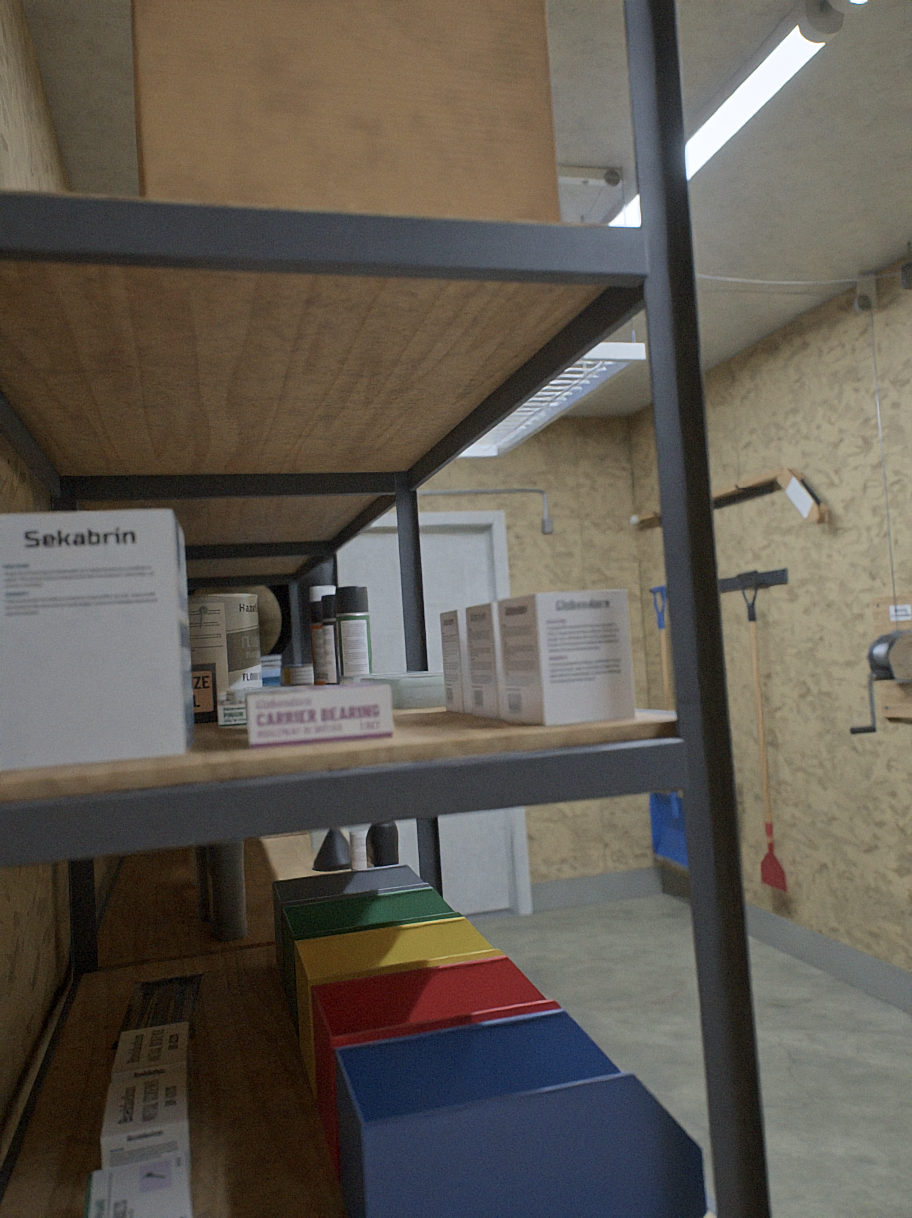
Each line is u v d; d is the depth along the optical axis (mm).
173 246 666
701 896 752
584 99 2192
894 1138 2634
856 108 2316
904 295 3278
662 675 4915
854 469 3560
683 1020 3505
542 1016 901
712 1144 742
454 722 886
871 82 2211
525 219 825
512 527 5110
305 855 2311
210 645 1674
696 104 2246
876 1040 3246
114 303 845
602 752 726
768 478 3934
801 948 4037
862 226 3002
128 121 2163
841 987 3730
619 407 5115
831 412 3668
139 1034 1107
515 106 828
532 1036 900
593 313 917
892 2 1936
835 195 2772
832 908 3823
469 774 698
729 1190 743
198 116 749
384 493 1703
